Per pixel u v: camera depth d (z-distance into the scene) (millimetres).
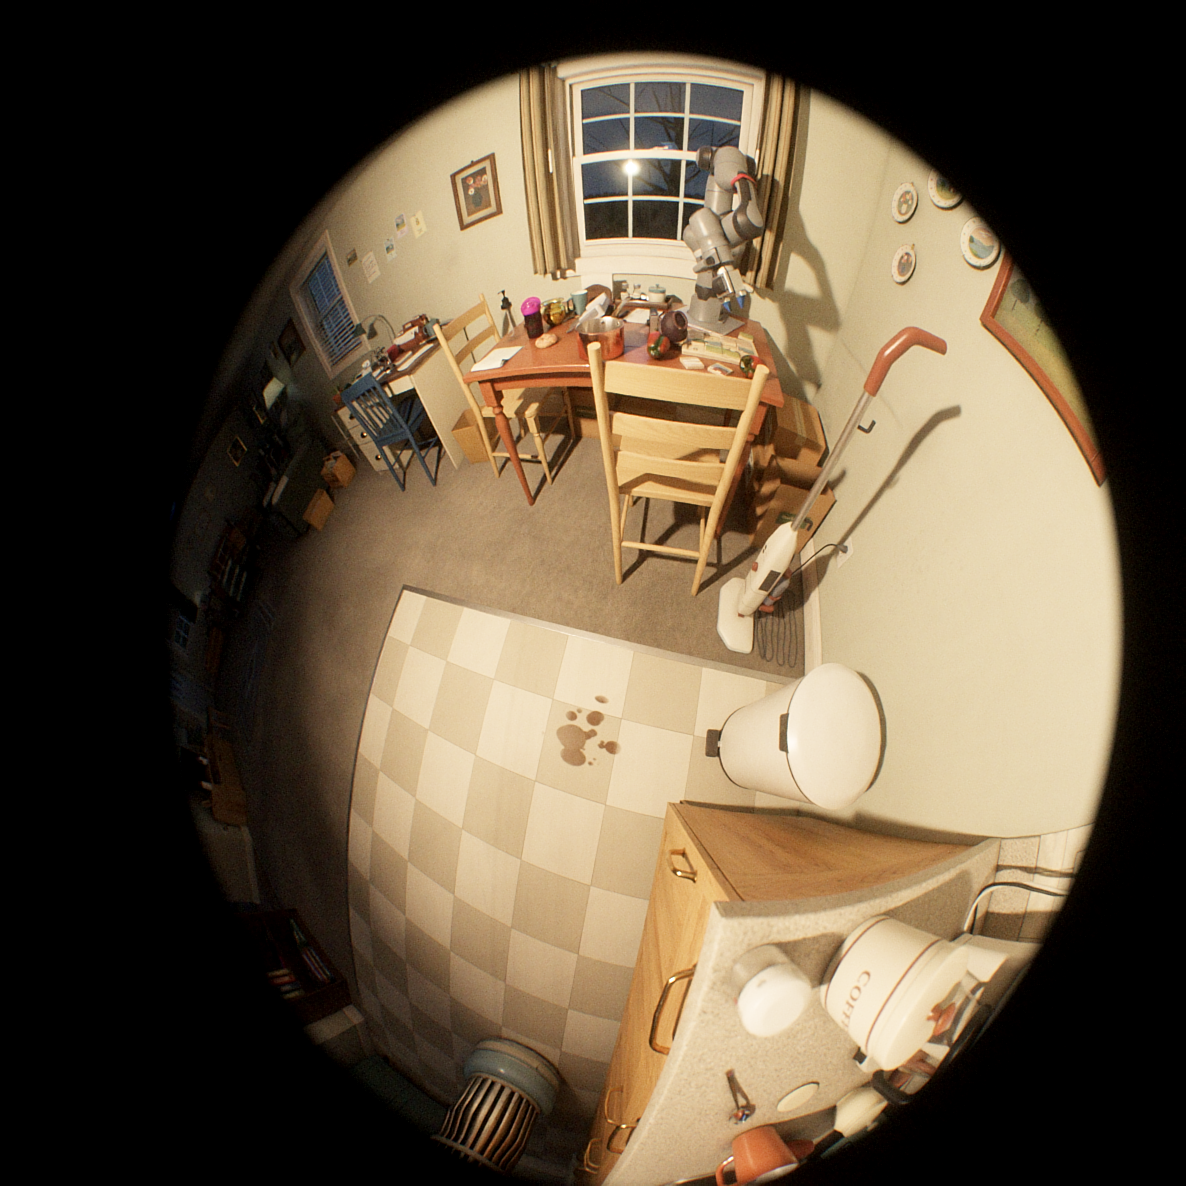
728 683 1168
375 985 468
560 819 982
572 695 1145
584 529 1415
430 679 1145
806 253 625
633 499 1483
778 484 1046
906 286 336
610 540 1393
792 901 206
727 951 170
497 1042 496
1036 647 159
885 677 662
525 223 669
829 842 490
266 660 1081
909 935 104
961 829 261
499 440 1693
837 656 956
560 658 1195
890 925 133
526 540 1395
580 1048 579
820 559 1186
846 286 666
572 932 821
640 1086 190
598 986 731
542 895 870
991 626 291
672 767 1058
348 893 681
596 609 1271
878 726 521
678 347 785
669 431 631
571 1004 685
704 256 475
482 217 565
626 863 932
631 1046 360
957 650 394
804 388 1250
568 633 1229
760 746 681
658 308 951
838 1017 96
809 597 1240
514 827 959
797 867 344
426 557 1373
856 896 189
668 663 1195
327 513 1553
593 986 730
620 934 827
